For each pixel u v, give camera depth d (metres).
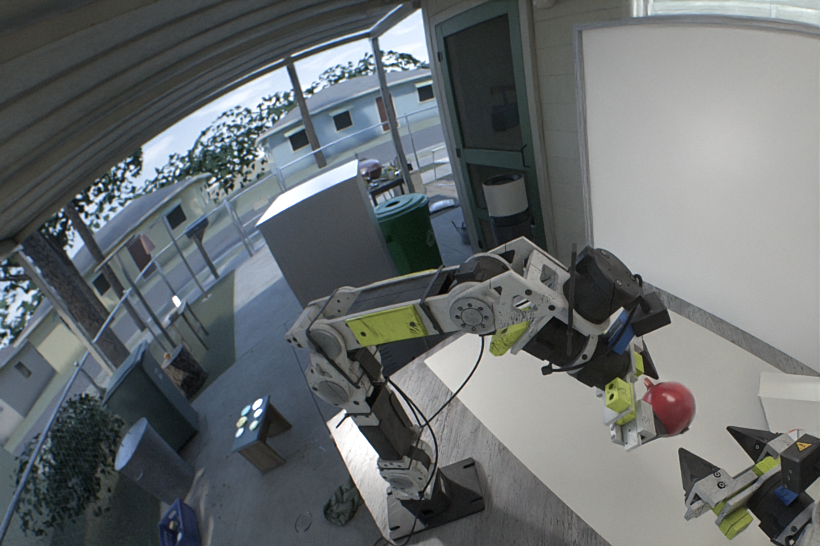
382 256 1.509
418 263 2.636
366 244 1.419
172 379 1.950
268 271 3.648
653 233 1.012
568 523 0.675
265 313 2.905
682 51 0.581
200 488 1.605
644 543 0.651
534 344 0.357
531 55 1.292
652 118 0.755
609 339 0.415
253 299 3.175
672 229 0.957
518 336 0.371
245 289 3.420
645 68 0.661
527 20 1.134
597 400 0.856
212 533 1.425
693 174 0.799
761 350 0.964
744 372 0.911
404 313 0.312
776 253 0.793
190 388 2.146
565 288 0.344
